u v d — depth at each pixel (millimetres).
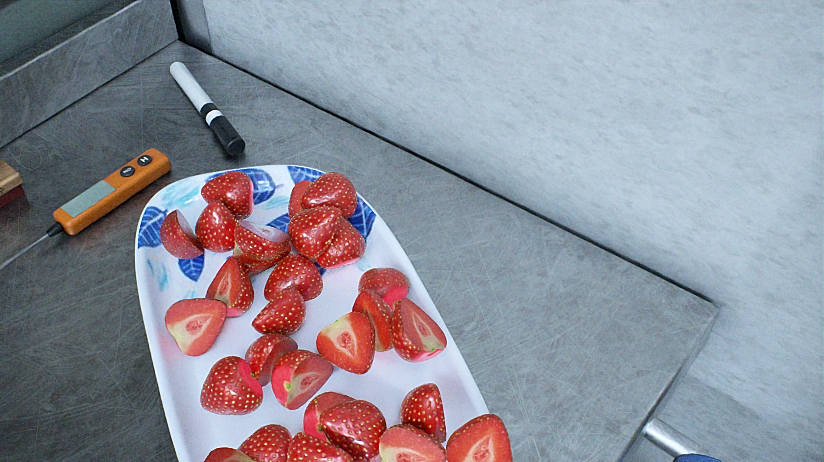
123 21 749
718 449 680
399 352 503
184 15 798
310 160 683
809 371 566
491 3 552
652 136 533
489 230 623
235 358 503
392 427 467
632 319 562
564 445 498
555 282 587
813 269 514
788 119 464
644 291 579
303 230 563
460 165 673
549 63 551
